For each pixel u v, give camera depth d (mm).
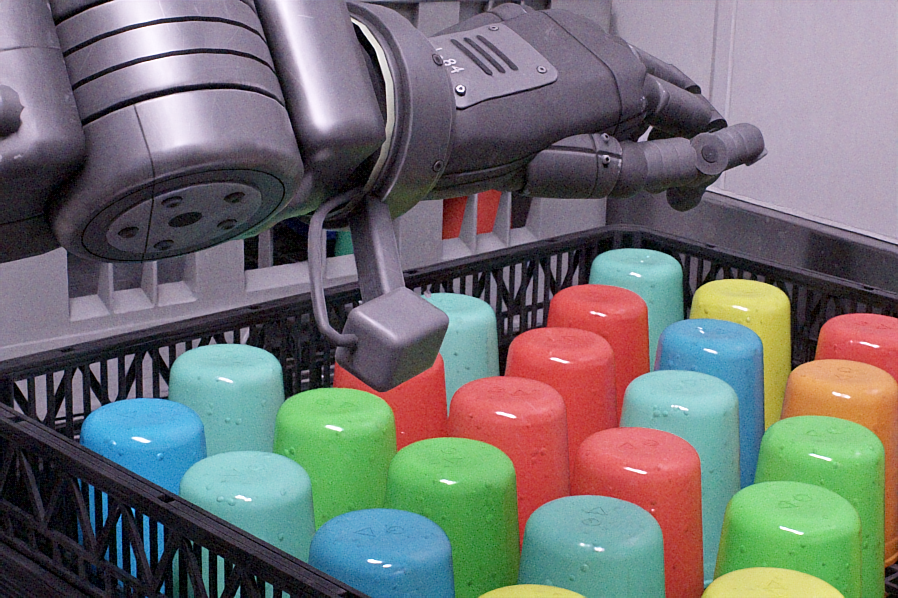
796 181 1185
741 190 1226
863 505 806
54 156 436
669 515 783
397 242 1170
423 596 689
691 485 789
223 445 882
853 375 901
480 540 766
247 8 472
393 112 502
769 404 1030
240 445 884
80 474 757
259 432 887
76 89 448
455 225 1262
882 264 1111
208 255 1087
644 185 569
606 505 735
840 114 1146
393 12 521
